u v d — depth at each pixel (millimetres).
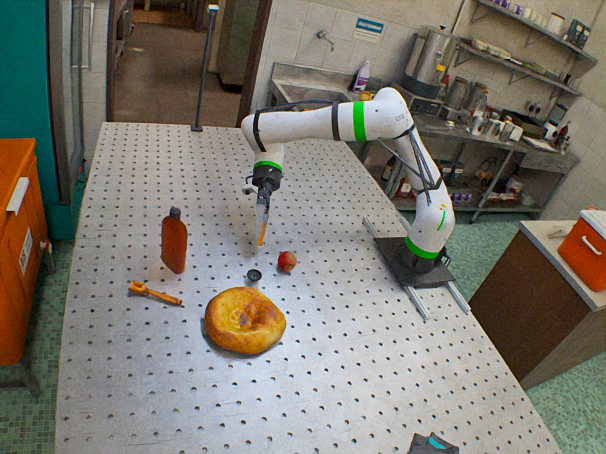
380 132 1147
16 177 1224
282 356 1014
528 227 1674
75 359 838
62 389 769
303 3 2248
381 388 1005
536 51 3029
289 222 1481
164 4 8067
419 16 2532
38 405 1337
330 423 892
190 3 7629
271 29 2303
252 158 1794
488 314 1894
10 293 1121
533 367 1614
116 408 780
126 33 5117
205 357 951
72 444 684
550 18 2706
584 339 1695
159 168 1548
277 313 1075
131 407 794
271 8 2211
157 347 935
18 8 1225
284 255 1241
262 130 1231
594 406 2026
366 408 947
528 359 1645
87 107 2223
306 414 897
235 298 1088
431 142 3362
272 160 1325
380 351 1105
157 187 1446
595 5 2846
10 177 1211
